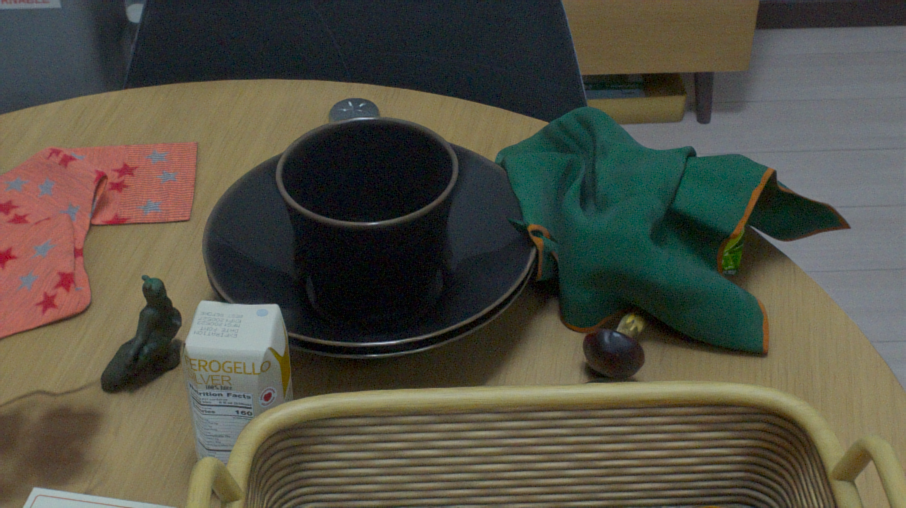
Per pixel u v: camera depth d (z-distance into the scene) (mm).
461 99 939
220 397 613
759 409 588
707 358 736
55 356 740
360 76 975
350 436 589
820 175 2063
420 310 744
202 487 496
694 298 719
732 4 1973
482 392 579
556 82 920
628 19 1983
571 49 904
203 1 947
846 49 2353
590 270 722
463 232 774
